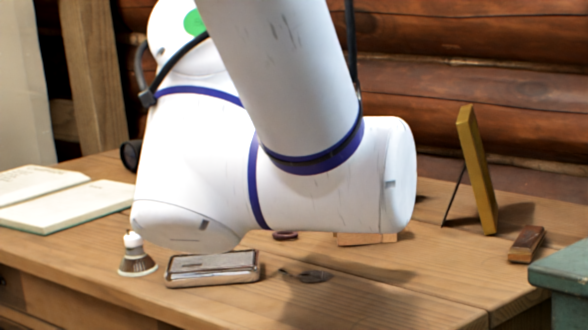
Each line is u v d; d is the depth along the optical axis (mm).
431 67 1629
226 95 915
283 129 791
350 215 873
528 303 1158
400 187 876
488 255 1269
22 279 1446
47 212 1506
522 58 1512
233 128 896
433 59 1630
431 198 1516
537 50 1467
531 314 1204
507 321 1169
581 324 948
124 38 2140
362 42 1691
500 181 1590
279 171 856
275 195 878
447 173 1656
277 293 1184
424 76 1623
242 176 880
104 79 2017
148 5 2001
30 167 1758
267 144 823
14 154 2630
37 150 2479
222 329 1110
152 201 891
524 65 1521
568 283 937
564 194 1514
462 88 1570
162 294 1201
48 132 2206
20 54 2373
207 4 686
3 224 1498
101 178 1736
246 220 906
